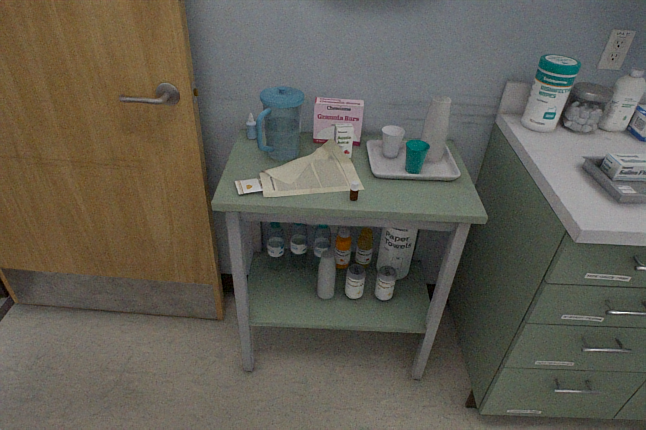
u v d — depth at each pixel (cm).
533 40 128.5
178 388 157.4
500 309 131.6
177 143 132.1
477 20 125.6
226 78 137.9
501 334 129.9
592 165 109.1
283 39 130.3
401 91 139.1
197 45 131.9
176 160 135.8
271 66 135.2
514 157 127.2
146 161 136.7
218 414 150.5
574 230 95.2
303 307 151.4
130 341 172.3
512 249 125.5
